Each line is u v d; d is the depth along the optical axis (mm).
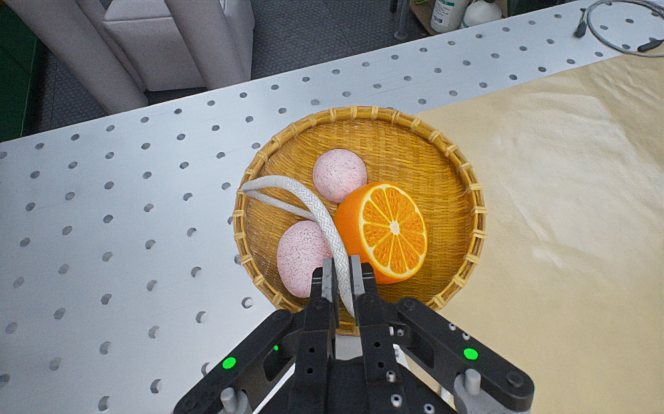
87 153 447
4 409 307
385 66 504
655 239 357
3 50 1553
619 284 336
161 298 350
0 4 1611
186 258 370
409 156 377
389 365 113
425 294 305
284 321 146
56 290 359
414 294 312
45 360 325
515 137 429
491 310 329
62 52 1271
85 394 310
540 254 354
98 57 1353
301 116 463
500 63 496
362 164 336
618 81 468
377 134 383
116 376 316
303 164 390
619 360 304
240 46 1563
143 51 1488
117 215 400
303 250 292
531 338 316
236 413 117
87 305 350
